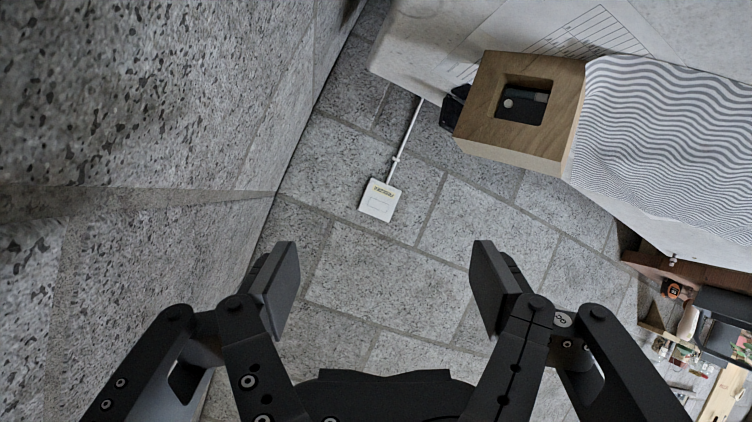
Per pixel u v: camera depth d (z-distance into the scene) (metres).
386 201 0.767
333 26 0.449
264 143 0.371
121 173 0.109
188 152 0.169
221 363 0.088
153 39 0.092
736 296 0.576
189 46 0.118
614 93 0.285
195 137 0.170
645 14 0.177
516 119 0.316
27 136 0.057
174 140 0.145
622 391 0.056
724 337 0.895
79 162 0.081
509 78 0.319
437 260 0.825
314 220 0.752
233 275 0.543
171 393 0.069
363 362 0.815
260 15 0.174
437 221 0.813
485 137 0.312
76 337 0.106
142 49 0.089
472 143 0.326
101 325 0.127
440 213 0.812
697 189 0.337
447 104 0.475
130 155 0.111
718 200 0.324
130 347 0.171
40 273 0.075
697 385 1.254
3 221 0.057
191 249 0.244
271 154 0.451
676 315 1.101
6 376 0.063
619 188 0.503
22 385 0.072
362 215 0.773
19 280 0.066
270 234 0.736
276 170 0.575
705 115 0.227
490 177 0.830
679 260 0.786
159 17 0.089
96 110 0.080
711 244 0.490
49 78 0.057
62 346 0.097
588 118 0.359
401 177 0.782
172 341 0.073
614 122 0.335
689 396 1.247
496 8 0.259
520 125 0.293
